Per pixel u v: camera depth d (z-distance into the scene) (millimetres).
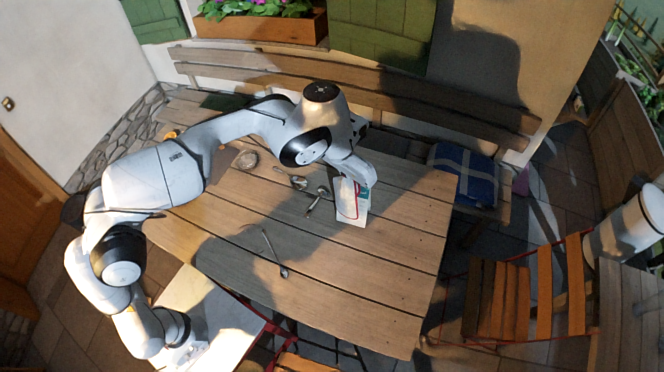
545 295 888
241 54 1575
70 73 1372
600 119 2014
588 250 1535
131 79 1927
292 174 1146
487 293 1113
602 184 1857
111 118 1869
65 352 1297
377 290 880
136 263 376
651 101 1458
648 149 1281
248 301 1587
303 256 955
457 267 1647
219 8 1340
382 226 1004
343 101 525
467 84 1250
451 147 1434
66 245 1793
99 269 334
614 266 827
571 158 2087
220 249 976
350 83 1544
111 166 358
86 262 377
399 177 1117
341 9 1096
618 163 1658
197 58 1727
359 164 661
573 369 1185
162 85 2230
